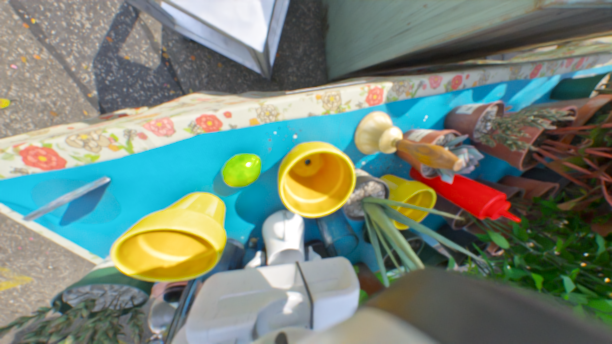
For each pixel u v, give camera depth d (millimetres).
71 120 621
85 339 155
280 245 229
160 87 660
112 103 636
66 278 942
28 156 158
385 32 376
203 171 222
